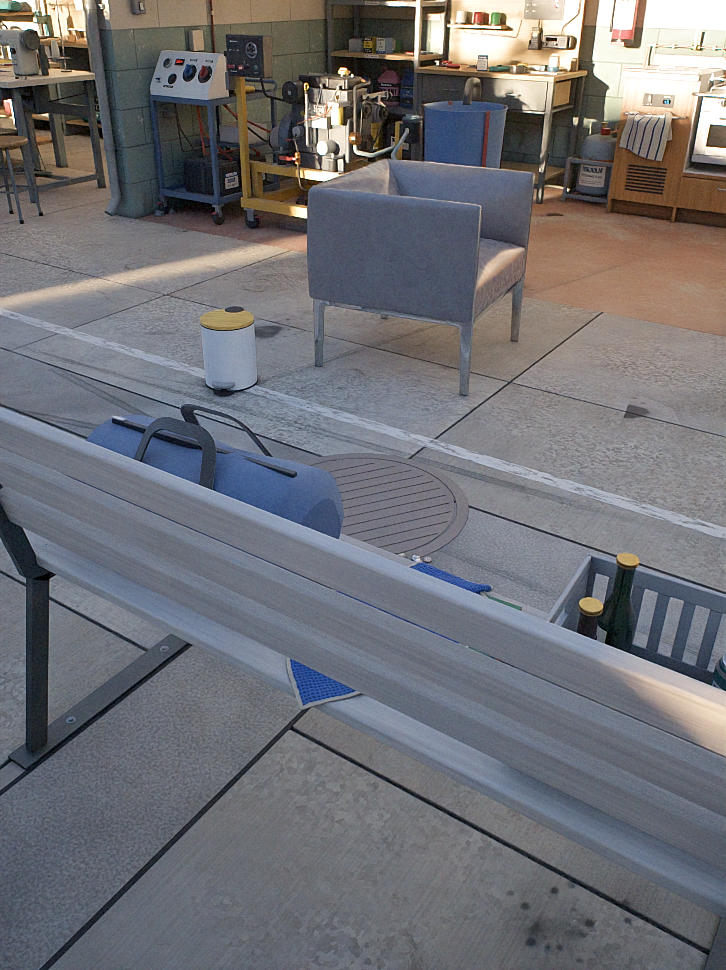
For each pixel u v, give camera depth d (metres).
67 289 4.484
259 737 1.846
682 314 4.204
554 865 1.584
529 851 1.609
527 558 2.423
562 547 2.471
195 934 1.466
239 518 1.105
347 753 1.810
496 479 2.806
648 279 4.693
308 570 1.085
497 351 3.772
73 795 1.712
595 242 5.348
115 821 1.660
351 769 1.774
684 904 1.519
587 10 6.089
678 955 1.439
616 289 4.538
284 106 6.705
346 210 3.209
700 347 3.828
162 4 5.489
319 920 1.489
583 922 1.489
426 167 3.647
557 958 1.434
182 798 1.708
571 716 0.954
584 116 6.399
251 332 3.323
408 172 3.662
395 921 1.488
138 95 5.537
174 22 5.607
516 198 3.533
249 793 1.720
